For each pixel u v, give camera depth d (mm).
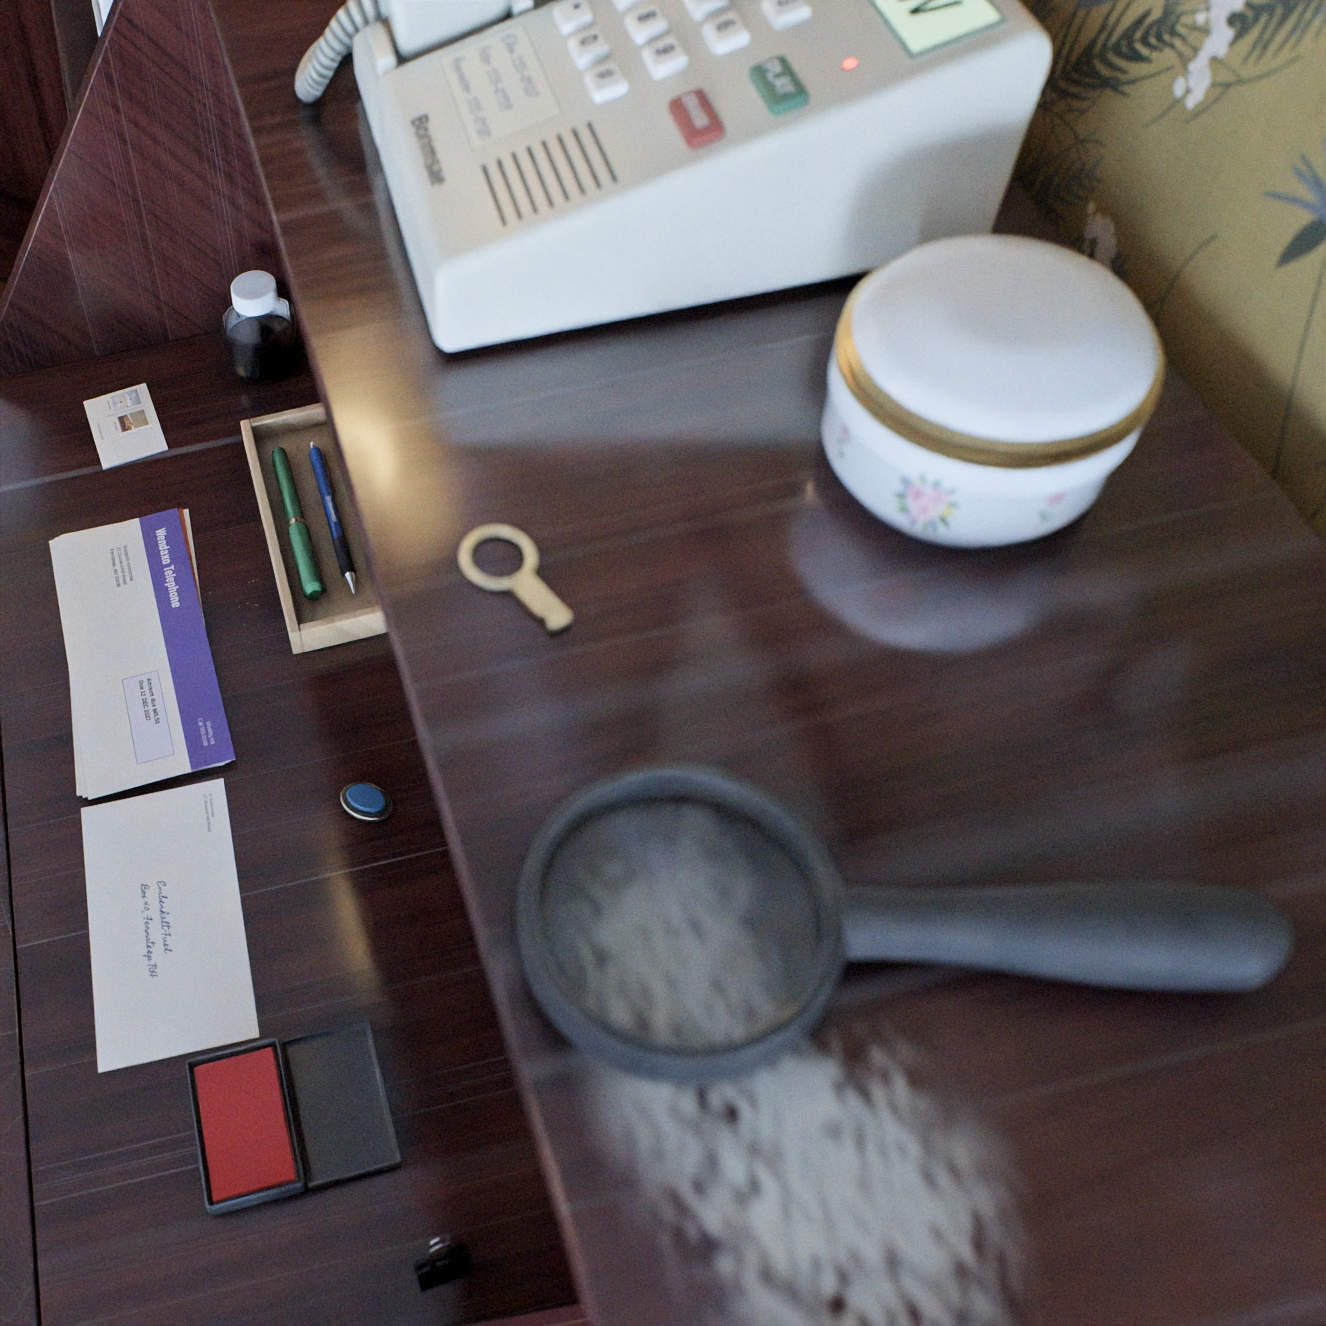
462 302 426
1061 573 375
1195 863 322
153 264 913
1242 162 412
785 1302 276
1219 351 436
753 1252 282
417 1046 649
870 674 361
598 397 430
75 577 834
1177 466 393
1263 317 416
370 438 428
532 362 442
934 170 418
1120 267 474
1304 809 328
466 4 476
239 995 671
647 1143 296
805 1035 300
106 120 829
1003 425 345
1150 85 442
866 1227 282
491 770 354
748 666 366
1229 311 429
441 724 364
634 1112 300
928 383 352
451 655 377
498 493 410
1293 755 337
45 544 859
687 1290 278
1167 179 443
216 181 877
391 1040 652
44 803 747
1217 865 322
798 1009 294
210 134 851
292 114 536
